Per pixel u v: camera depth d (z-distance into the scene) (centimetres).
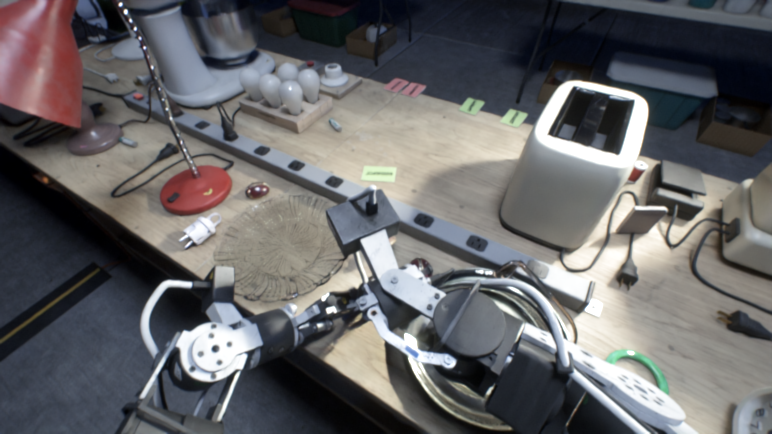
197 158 81.5
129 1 77.1
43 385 131.1
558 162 50.4
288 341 39.1
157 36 83.8
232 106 96.6
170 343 32.8
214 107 96.5
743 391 45.7
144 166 80.0
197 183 71.2
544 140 51.5
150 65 56.2
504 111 248.0
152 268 165.3
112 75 106.4
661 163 71.4
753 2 160.2
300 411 123.0
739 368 47.6
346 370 48.7
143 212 70.2
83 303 153.8
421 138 84.6
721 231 57.7
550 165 51.2
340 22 311.5
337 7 309.3
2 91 39.5
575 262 59.7
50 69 42.5
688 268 58.4
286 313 40.5
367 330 52.5
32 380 132.4
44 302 153.7
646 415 23.8
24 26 40.6
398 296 32.0
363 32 327.5
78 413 124.4
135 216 69.5
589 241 62.6
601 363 28.5
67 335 144.1
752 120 224.6
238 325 37.8
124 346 140.3
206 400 126.2
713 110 216.5
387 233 35.7
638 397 24.8
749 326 49.5
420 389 46.9
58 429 121.2
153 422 27.8
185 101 94.3
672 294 55.3
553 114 56.0
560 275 54.2
